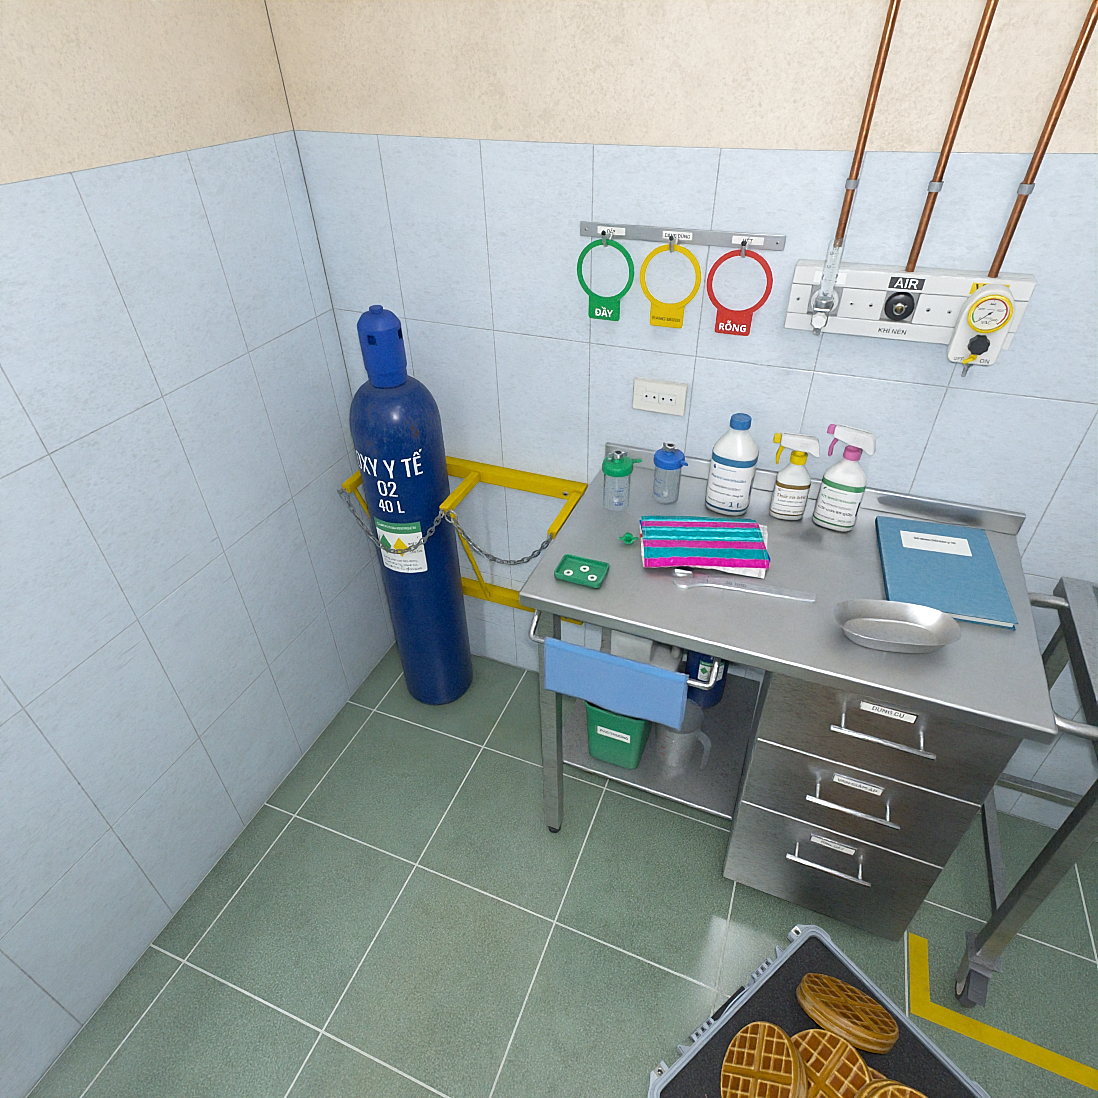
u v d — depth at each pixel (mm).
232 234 1499
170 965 1692
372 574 2295
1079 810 1238
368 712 2277
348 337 1876
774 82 1216
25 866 1377
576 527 1546
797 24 1163
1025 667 1198
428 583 1963
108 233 1256
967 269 1264
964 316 1195
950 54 1116
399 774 2088
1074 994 1615
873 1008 1404
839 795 1402
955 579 1357
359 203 1639
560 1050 1535
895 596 1321
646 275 1480
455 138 1471
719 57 1225
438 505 1848
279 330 1680
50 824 1405
